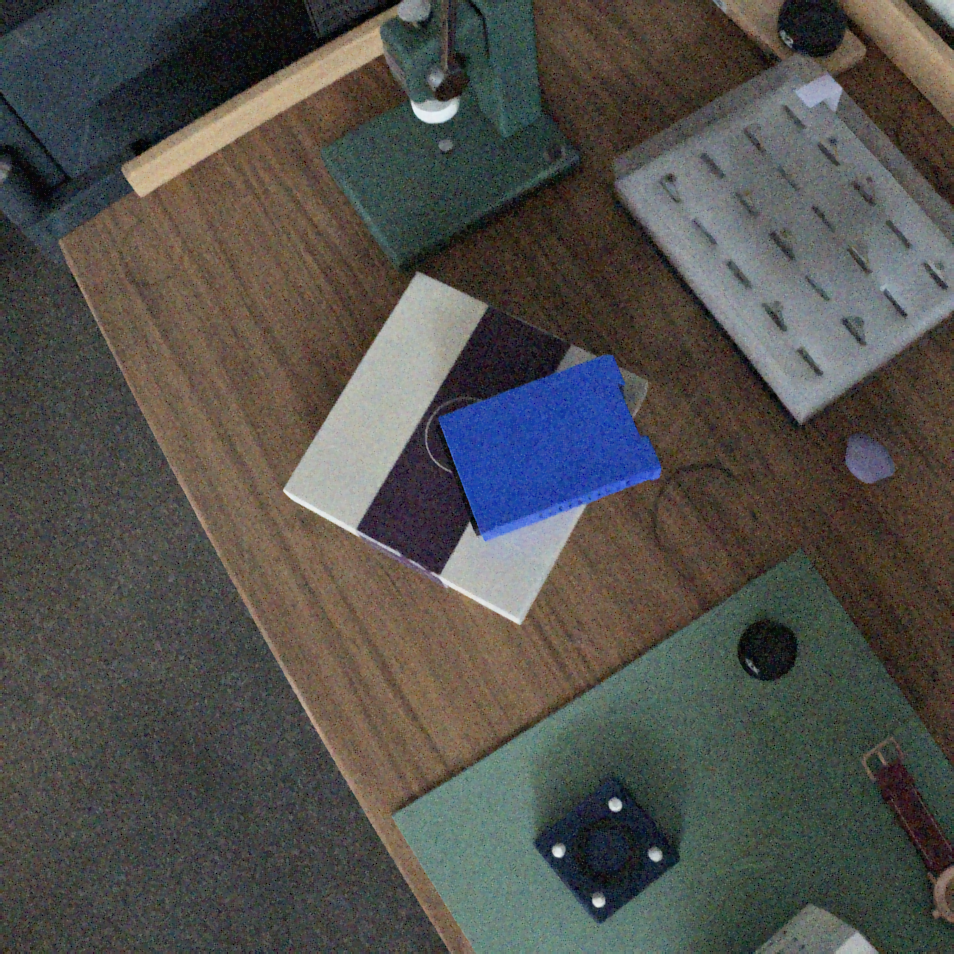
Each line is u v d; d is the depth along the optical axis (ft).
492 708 2.109
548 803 2.041
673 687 2.084
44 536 5.615
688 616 2.127
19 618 5.496
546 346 2.180
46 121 2.752
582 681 2.109
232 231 2.466
